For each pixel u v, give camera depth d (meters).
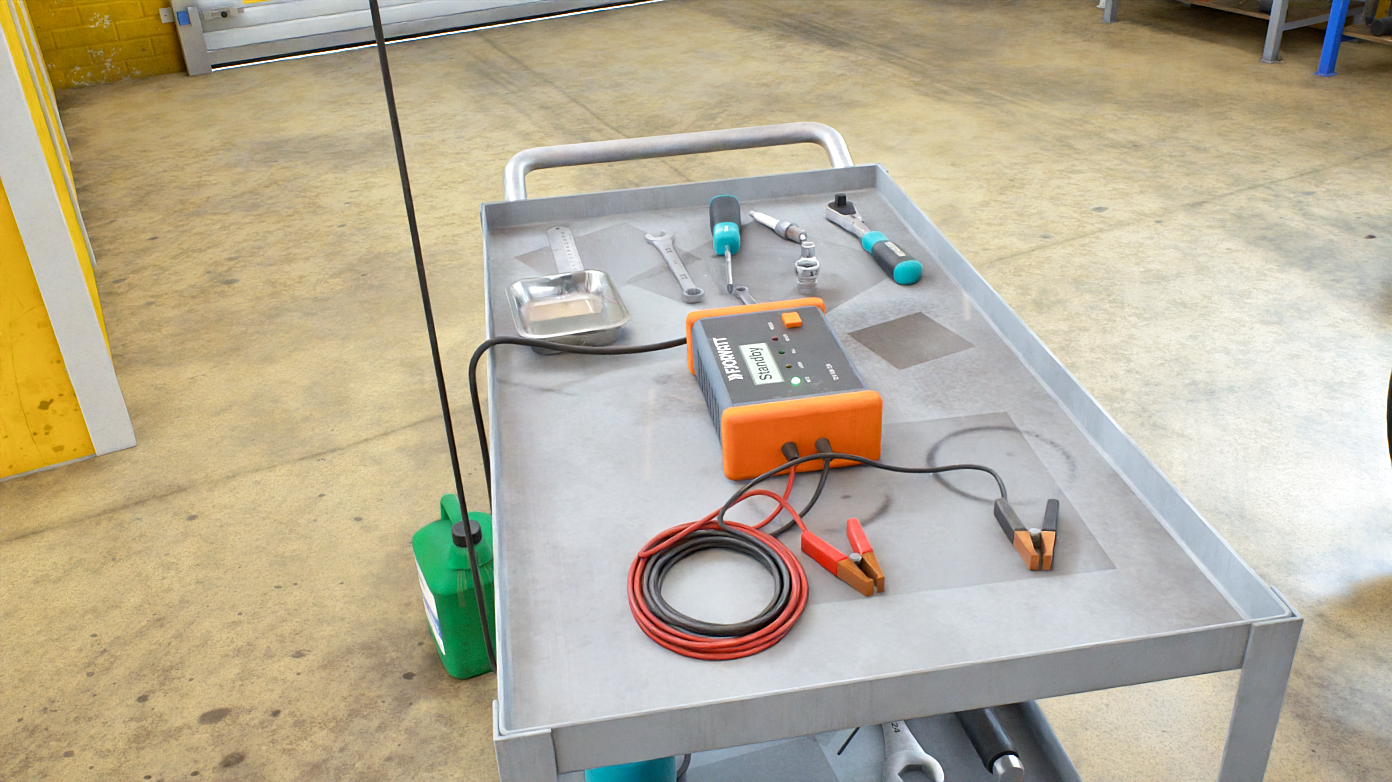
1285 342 2.804
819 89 4.776
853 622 0.740
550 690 0.701
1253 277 3.111
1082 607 0.742
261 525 2.362
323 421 2.701
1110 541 0.797
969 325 1.075
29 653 2.068
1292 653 0.693
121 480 2.529
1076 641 0.716
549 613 0.761
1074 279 3.153
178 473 2.542
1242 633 0.683
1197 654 0.685
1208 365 2.729
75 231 3.116
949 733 1.099
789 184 1.359
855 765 1.072
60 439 2.577
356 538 2.309
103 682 1.996
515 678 0.711
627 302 1.150
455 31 5.907
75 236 3.026
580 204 1.332
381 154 4.328
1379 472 2.339
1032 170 3.869
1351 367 2.691
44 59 5.228
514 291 1.137
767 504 0.852
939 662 0.706
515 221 1.329
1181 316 2.942
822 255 1.225
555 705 0.690
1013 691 0.676
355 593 2.165
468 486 2.446
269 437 2.652
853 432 0.864
